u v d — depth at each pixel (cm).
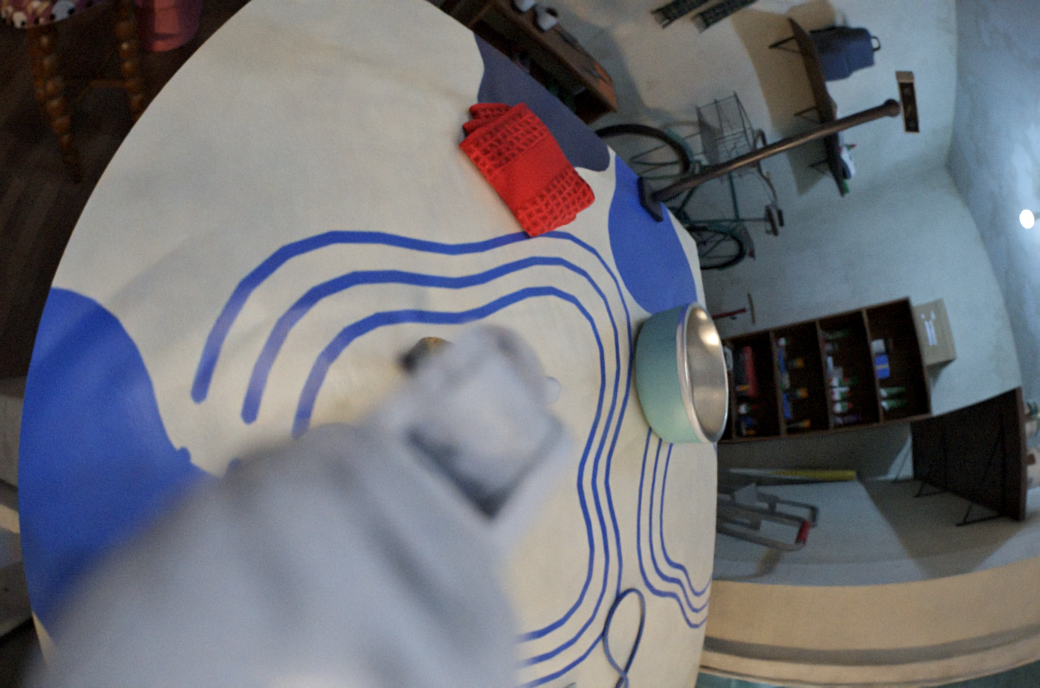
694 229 218.9
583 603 27.1
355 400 18.3
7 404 14.7
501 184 27.9
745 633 47.1
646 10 115.3
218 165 14.2
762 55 120.8
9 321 25.9
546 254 32.4
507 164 27.3
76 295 8.4
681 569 41.5
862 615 32.1
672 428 36.0
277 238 16.6
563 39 124.3
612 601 30.0
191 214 13.1
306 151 18.2
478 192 27.9
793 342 214.4
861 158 158.0
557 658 23.7
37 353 6.5
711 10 103.3
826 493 133.9
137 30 40.8
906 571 31.8
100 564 6.7
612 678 27.9
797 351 210.8
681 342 34.4
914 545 40.0
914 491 84.6
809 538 70.3
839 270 196.4
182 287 12.7
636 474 36.4
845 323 180.6
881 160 151.6
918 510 60.7
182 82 12.2
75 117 36.0
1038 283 50.4
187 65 12.2
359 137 21.0
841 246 196.8
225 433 13.2
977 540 25.4
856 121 28.7
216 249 14.1
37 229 32.0
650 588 35.2
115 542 7.8
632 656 30.3
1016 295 73.8
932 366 123.6
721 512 100.9
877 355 164.3
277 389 15.5
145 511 9.4
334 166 19.5
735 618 50.0
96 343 9.1
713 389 45.0
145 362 10.9
